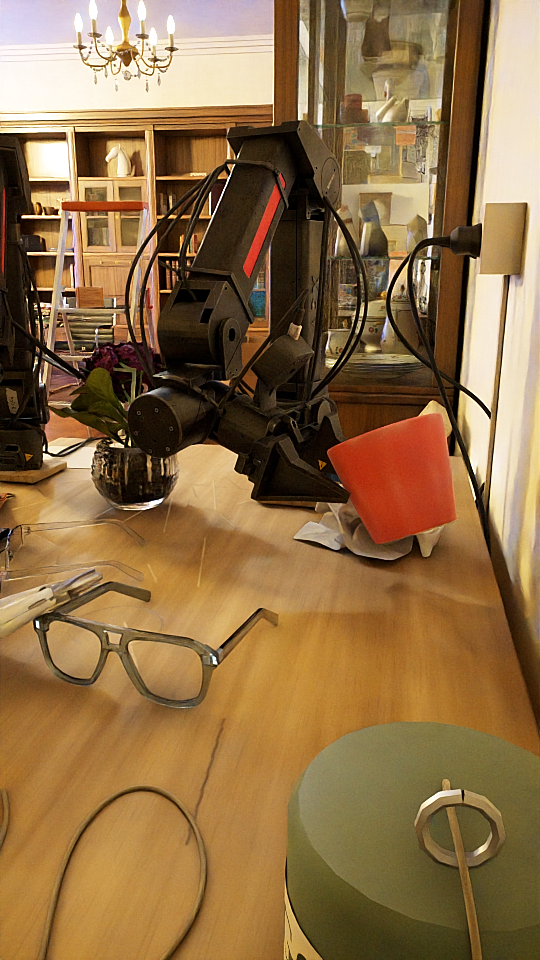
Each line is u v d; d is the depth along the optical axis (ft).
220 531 2.763
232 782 1.397
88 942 1.067
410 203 23.818
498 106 3.891
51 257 26.347
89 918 1.106
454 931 0.685
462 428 4.974
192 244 24.546
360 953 0.720
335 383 5.705
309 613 2.095
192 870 1.193
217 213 2.472
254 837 1.262
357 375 6.004
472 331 4.629
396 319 6.746
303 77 23.444
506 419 2.837
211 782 1.396
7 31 23.122
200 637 1.952
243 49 23.445
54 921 1.101
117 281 25.049
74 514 2.947
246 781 1.400
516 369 2.653
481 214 2.797
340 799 0.835
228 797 1.357
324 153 2.660
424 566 2.444
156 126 23.528
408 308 6.914
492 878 0.729
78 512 2.972
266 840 1.256
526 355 2.447
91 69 24.529
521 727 1.577
